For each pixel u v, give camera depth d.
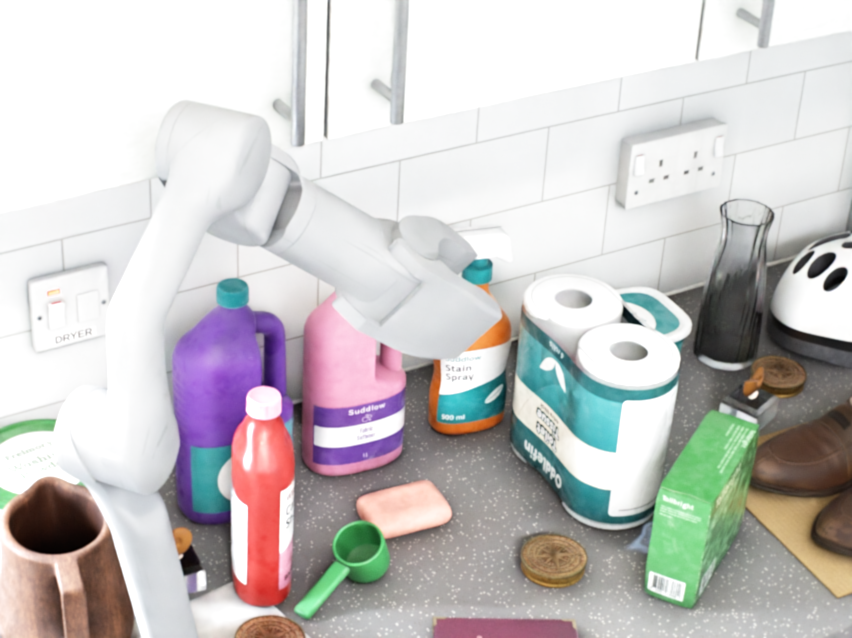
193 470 1.859
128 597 1.669
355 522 1.835
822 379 2.200
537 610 1.817
